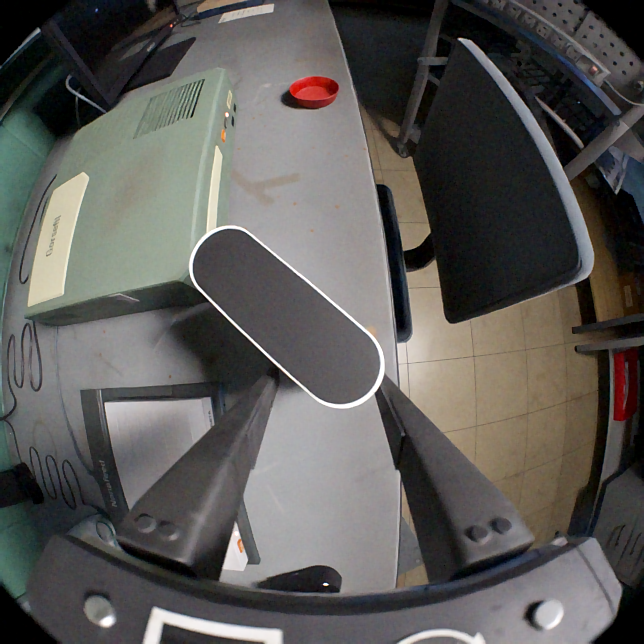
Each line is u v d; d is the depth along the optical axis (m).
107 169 0.200
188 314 0.254
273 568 0.217
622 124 0.224
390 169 1.147
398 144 1.086
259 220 0.265
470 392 1.010
